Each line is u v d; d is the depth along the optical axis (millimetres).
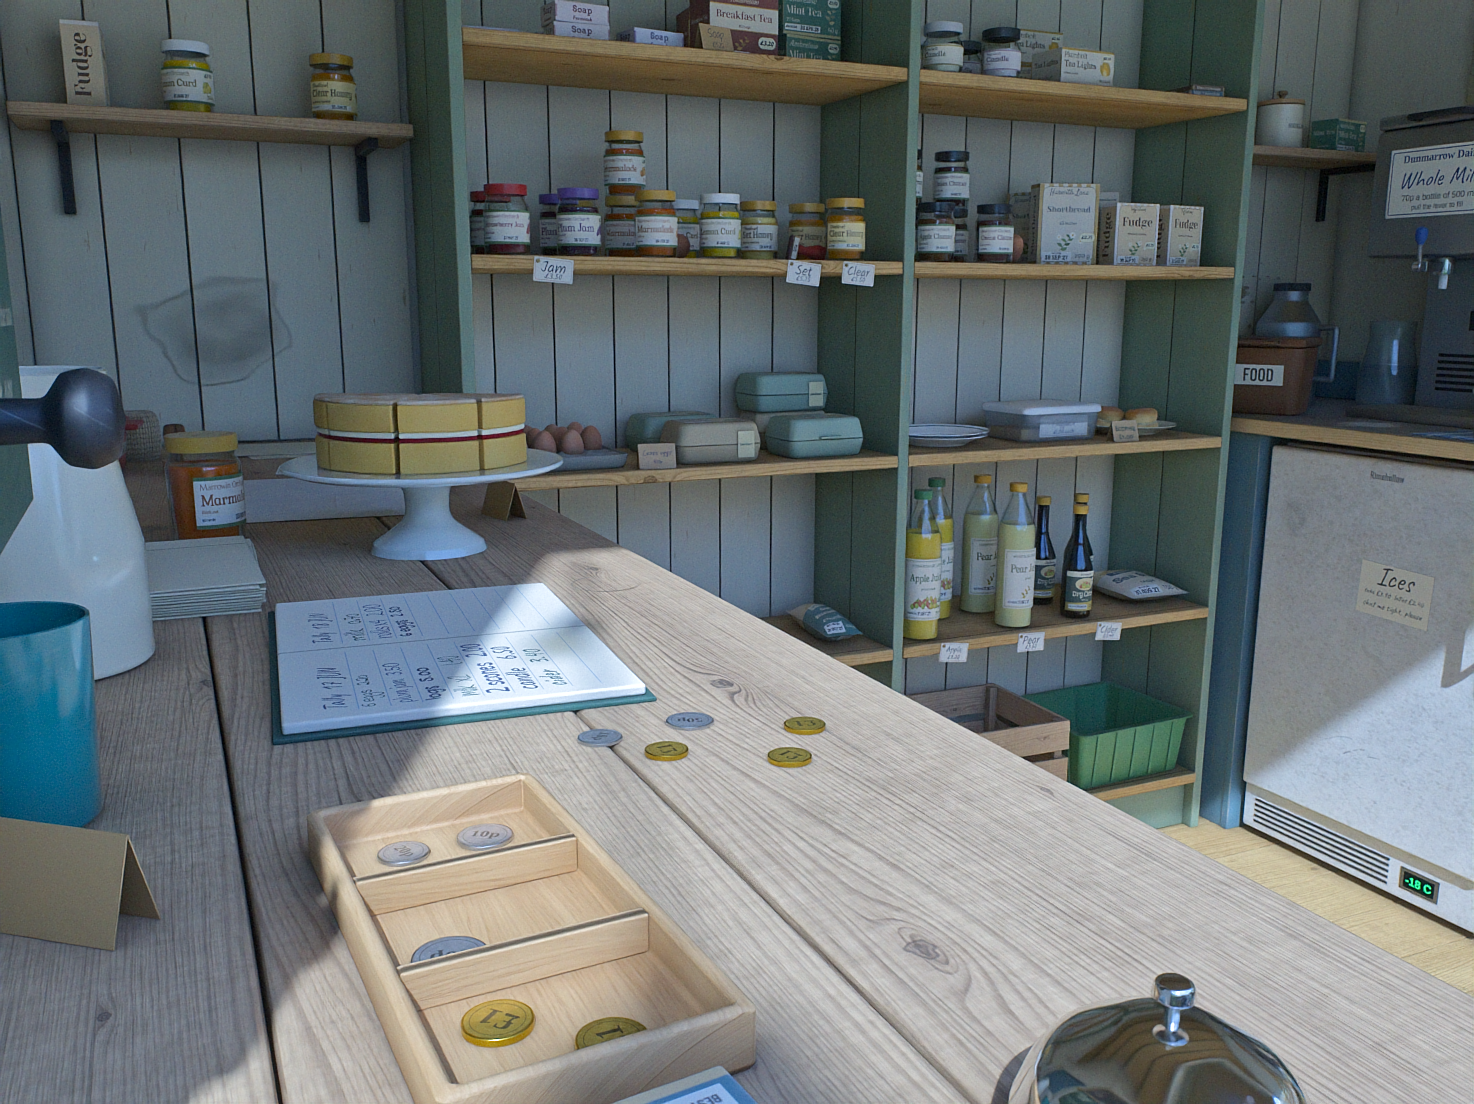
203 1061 390
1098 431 2614
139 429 1805
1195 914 484
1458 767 2217
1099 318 2751
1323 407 2780
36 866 467
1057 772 2528
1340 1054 395
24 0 1822
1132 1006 332
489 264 1865
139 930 470
